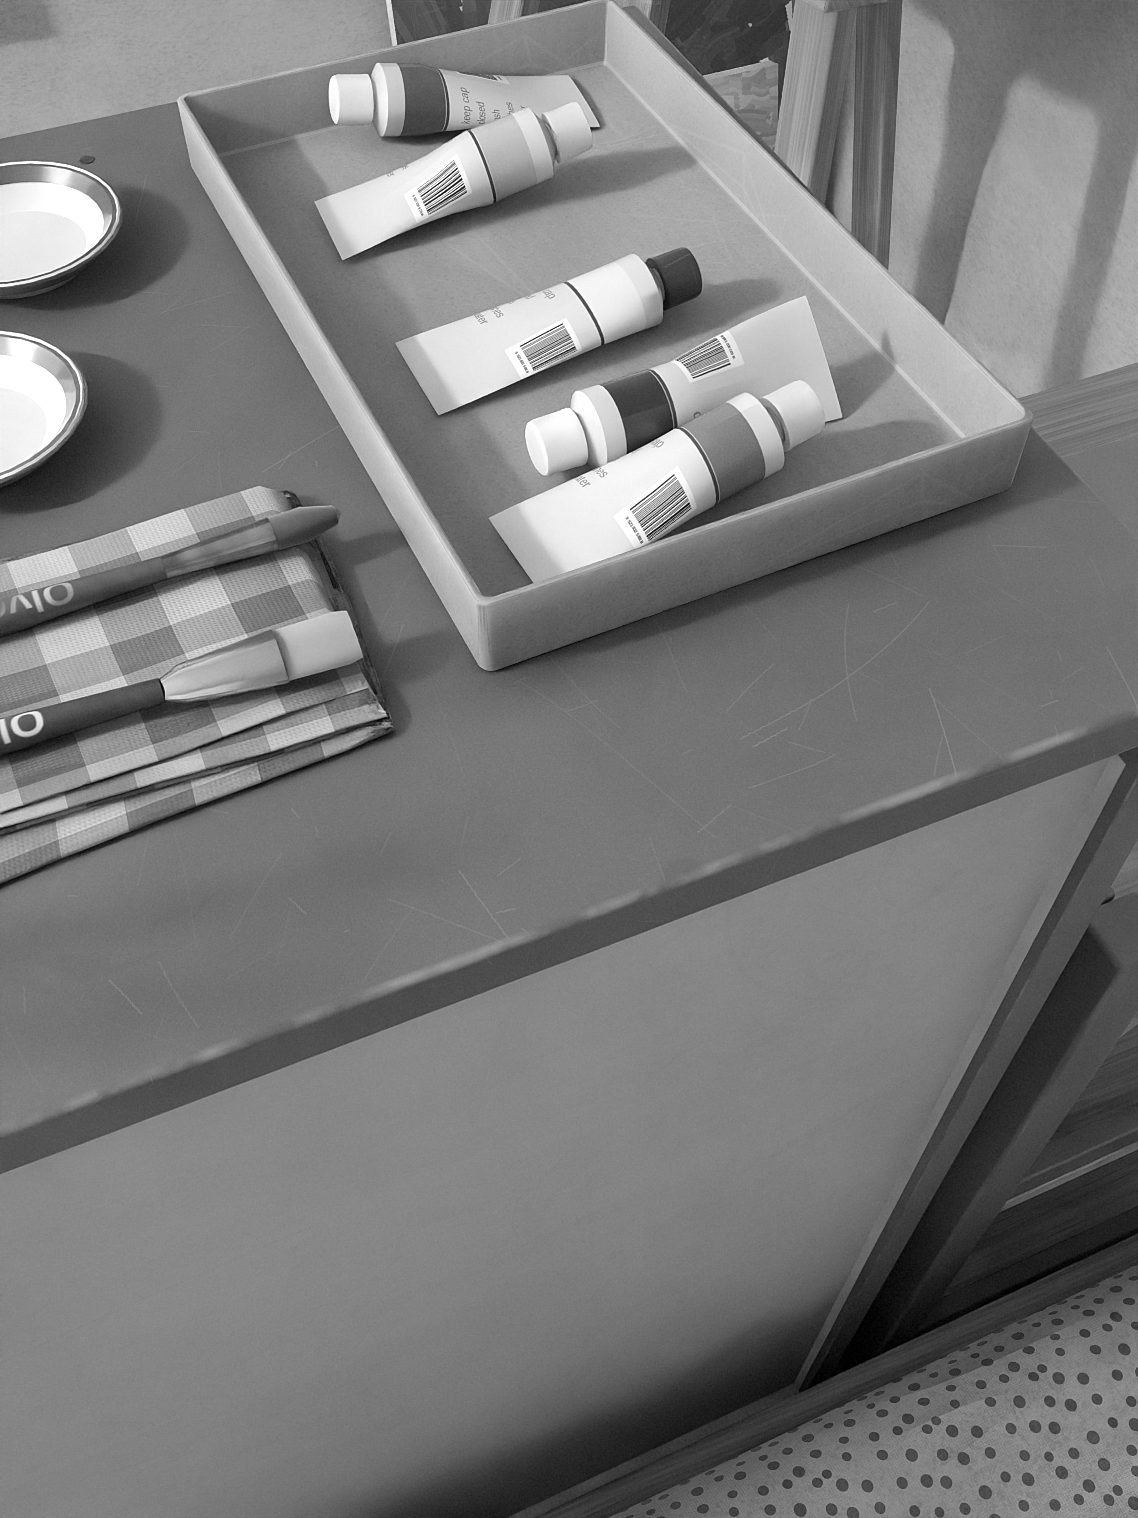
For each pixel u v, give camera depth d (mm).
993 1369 839
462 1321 642
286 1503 756
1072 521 470
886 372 510
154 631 430
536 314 509
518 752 414
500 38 607
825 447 487
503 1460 885
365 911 382
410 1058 429
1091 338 1450
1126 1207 1180
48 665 422
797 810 402
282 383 511
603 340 505
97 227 553
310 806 403
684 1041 503
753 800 404
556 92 612
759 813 401
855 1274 870
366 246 547
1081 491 478
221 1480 678
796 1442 829
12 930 379
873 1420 828
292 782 408
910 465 444
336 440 493
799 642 439
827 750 414
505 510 462
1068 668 433
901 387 505
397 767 411
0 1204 396
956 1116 668
